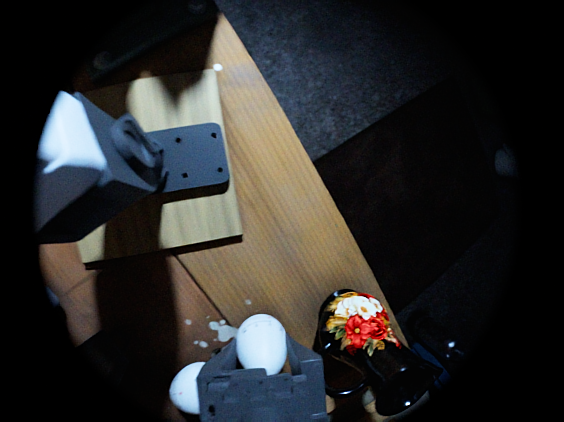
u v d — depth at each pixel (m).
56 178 0.075
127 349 0.264
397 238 1.402
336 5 1.174
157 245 0.251
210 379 0.162
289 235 0.290
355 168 1.293
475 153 1.476
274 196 0.280
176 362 0.278
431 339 1.276
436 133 1.384
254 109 0.265
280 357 0.224
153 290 0.264
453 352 1.119
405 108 1.320
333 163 1.264
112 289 0.253
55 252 0.234
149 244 0.249
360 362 0.211
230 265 0.279
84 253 0.235
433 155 1.395
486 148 1.506
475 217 1.535
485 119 1.482
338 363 0.328
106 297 0.253
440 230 1.470
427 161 1.390
